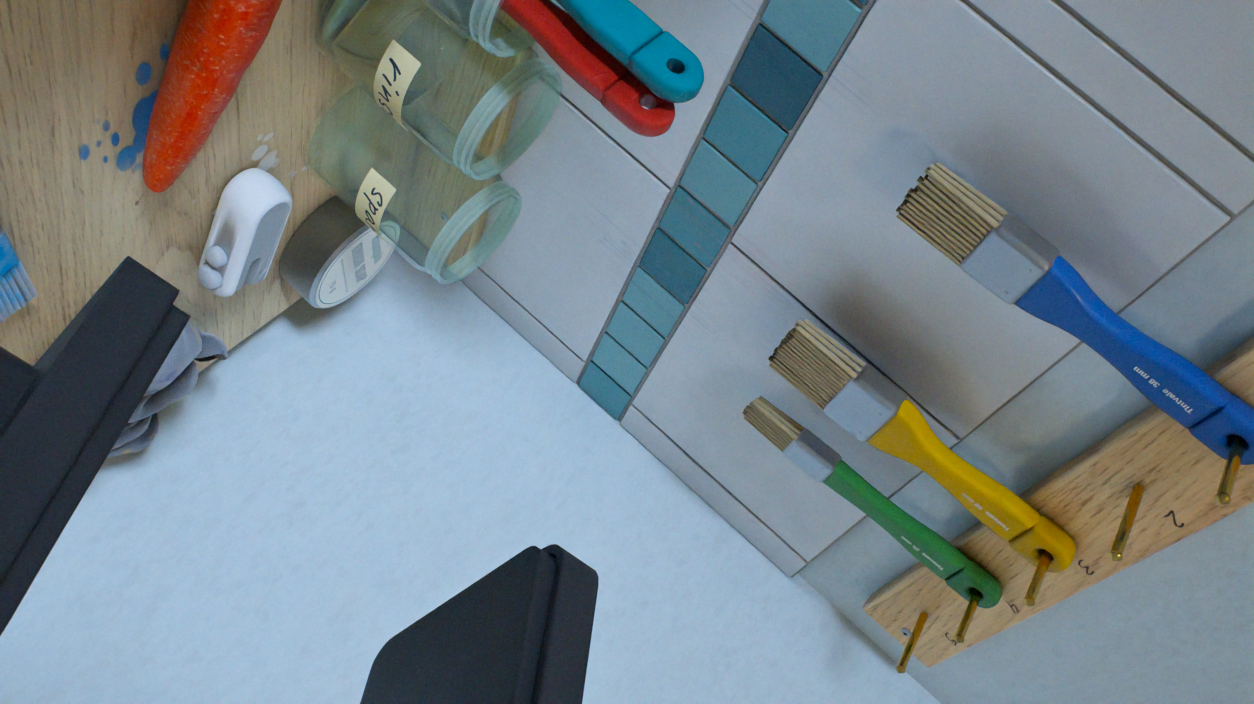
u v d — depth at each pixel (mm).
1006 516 723
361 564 904
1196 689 767
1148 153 547
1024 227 586
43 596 832
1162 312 606
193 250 763
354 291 930
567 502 974
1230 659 730
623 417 1008
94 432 90
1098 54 532
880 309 723
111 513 871
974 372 705
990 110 586
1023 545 731
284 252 864
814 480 883
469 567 925
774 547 980
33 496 83
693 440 958
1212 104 512
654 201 798
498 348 1023
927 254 671
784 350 748
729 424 910
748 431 899
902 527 800
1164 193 553
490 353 1019
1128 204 569
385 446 953
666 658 935
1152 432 633
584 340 970
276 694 844
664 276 845
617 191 818
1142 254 581
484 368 1010
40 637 820
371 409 965
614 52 572
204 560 874
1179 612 733
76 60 551
